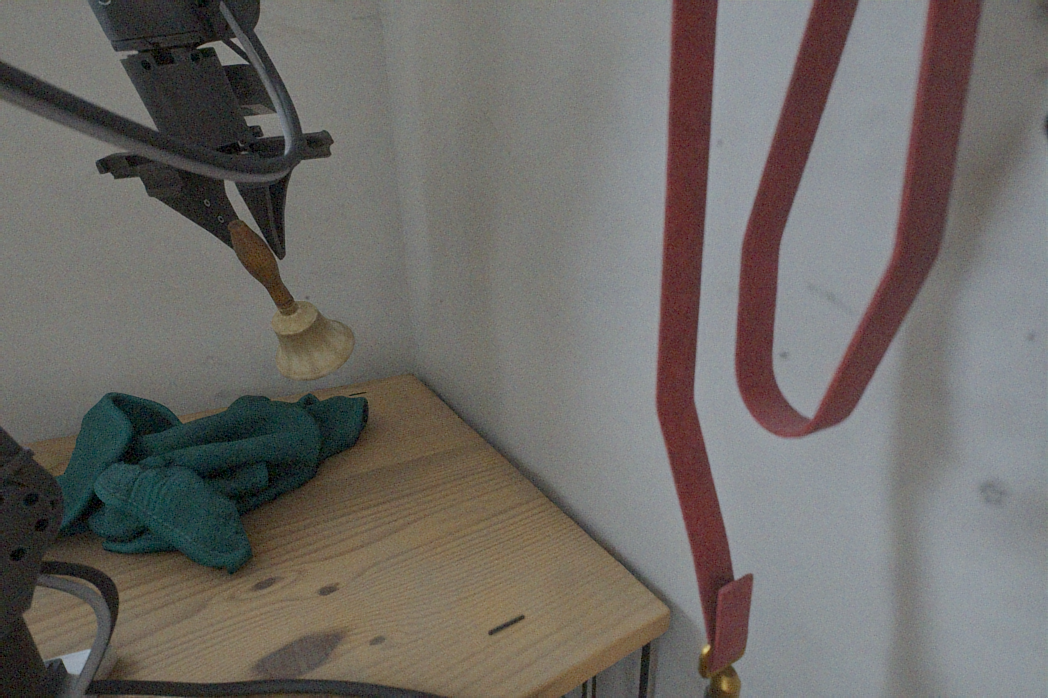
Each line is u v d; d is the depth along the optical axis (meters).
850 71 0.174
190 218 0.364
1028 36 0.135
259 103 0.393
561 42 0.315
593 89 0.295
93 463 0.411
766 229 0.162
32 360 0.539
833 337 0.195
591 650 0.267
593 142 0.304
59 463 0.489
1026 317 0.145
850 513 0.202
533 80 0.350
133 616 0.296
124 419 0.420
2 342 0.522
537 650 0.267
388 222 0.698
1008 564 0.159
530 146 0.369
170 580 0.326
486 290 0.487
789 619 0.237
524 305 0.421
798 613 0.232
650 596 0.303
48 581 0.228
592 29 0.287
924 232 0.110
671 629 0.320
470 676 0.253
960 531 0.169
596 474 0.367
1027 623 0.157
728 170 0.224
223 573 0.331
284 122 0.279
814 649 0.228
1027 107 0.137
